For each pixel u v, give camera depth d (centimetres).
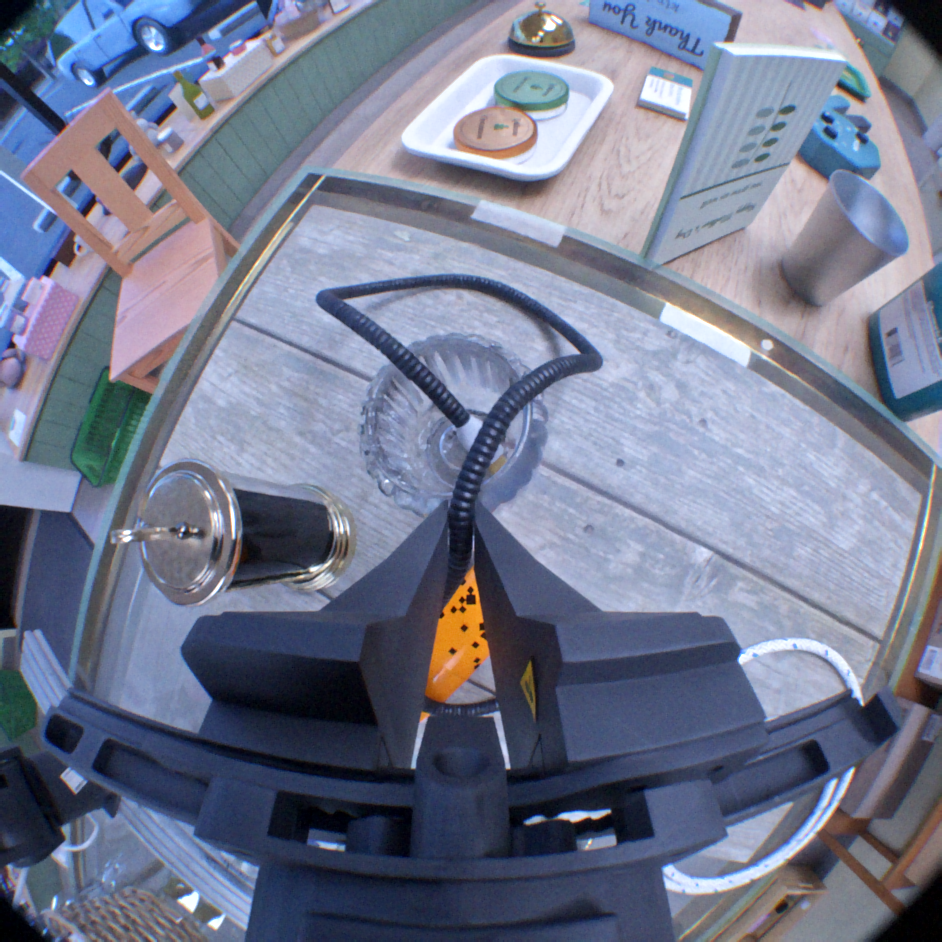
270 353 23.9
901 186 24.3
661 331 20.7
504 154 27.9
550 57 32.7
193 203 90.5
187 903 102.8
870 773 65.8
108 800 18.2
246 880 17.8
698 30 25.1
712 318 21.5
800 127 14.3
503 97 28.8
